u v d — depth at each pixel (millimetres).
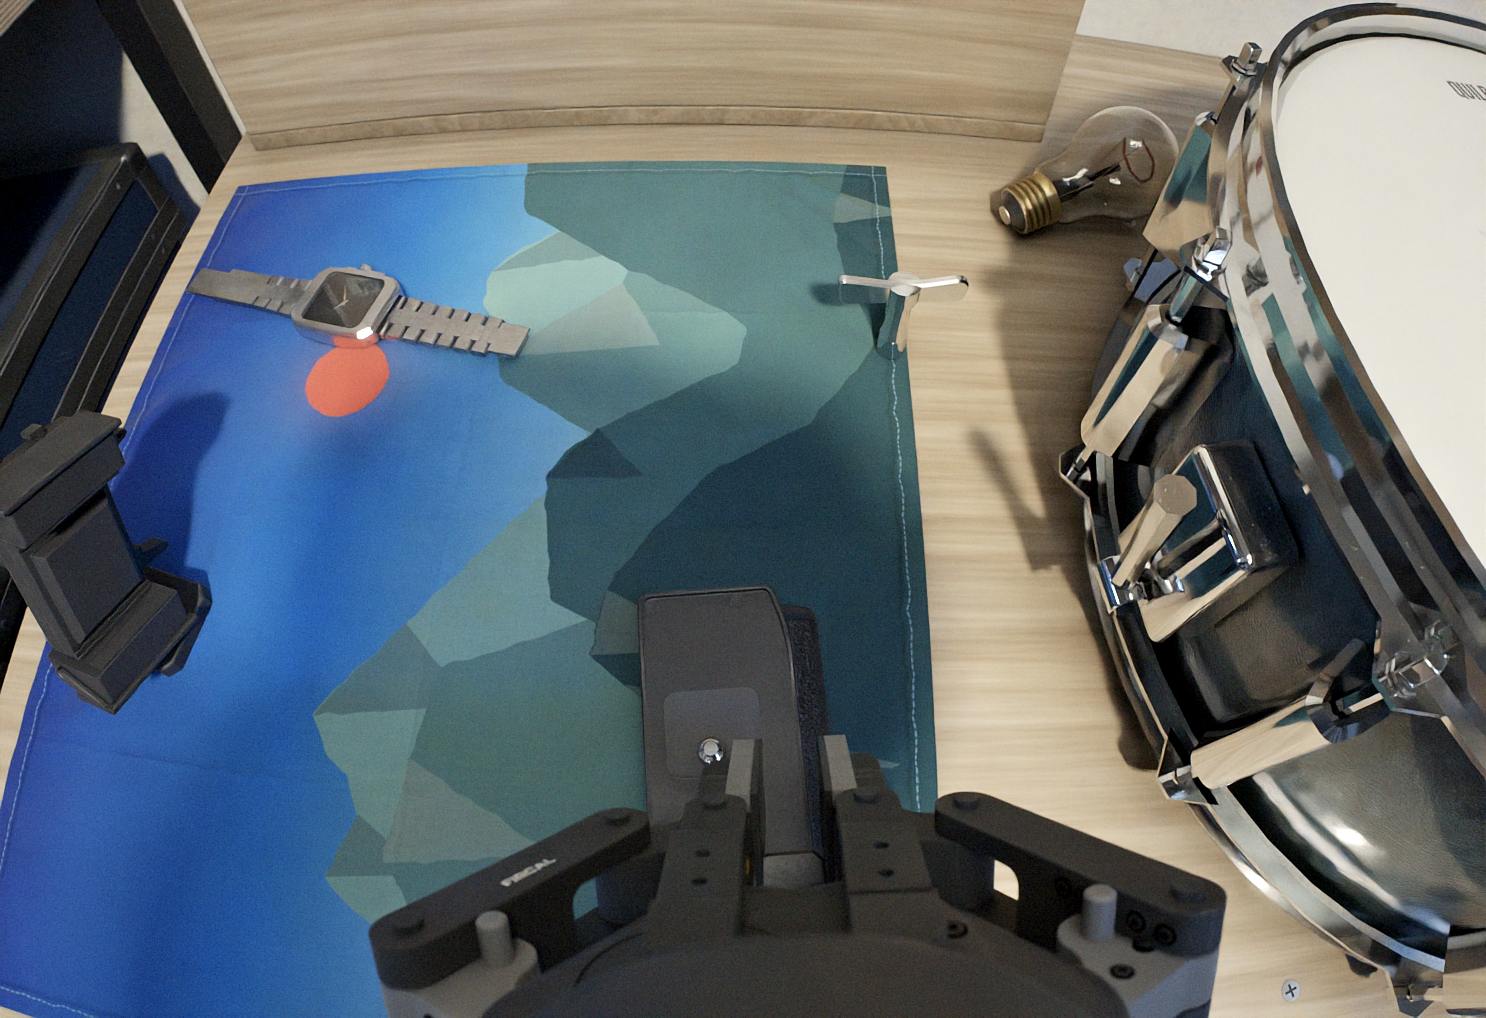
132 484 335
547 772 281
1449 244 197
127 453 343
